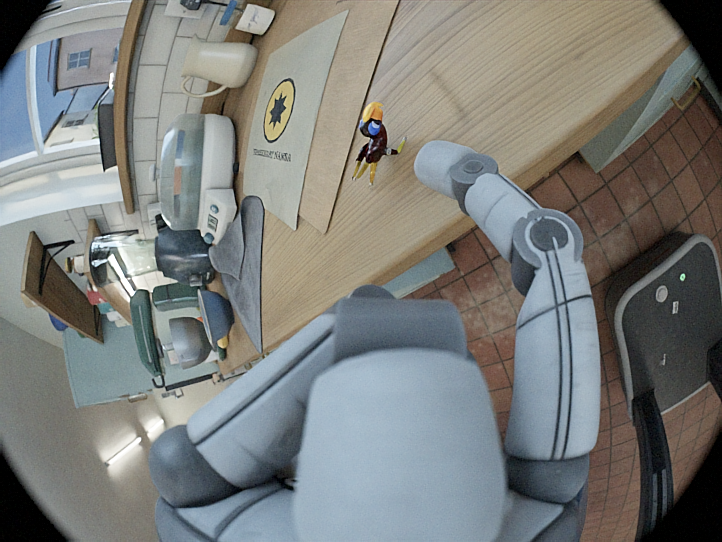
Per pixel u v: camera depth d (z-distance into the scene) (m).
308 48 0.169
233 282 0.405
